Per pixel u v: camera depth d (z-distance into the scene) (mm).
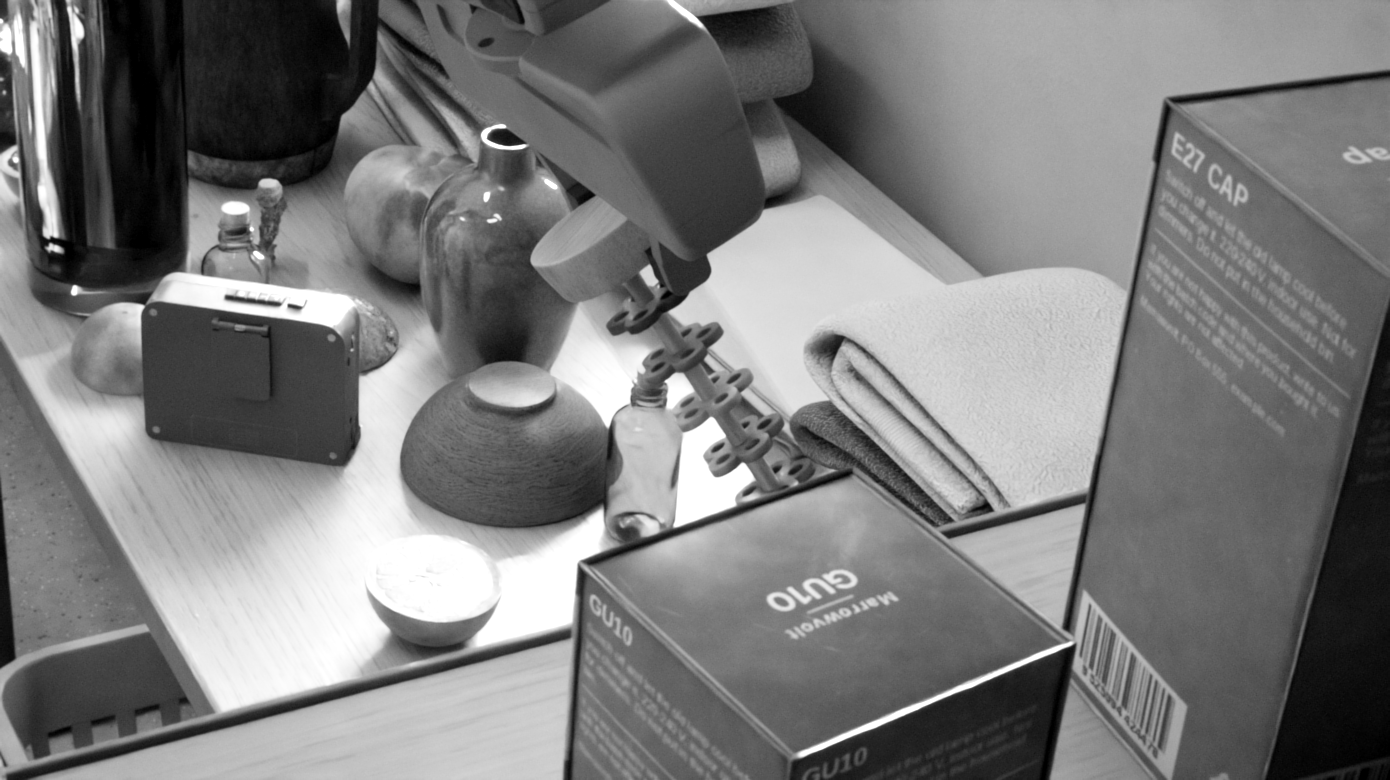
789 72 1665
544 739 449
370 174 1553
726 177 876
